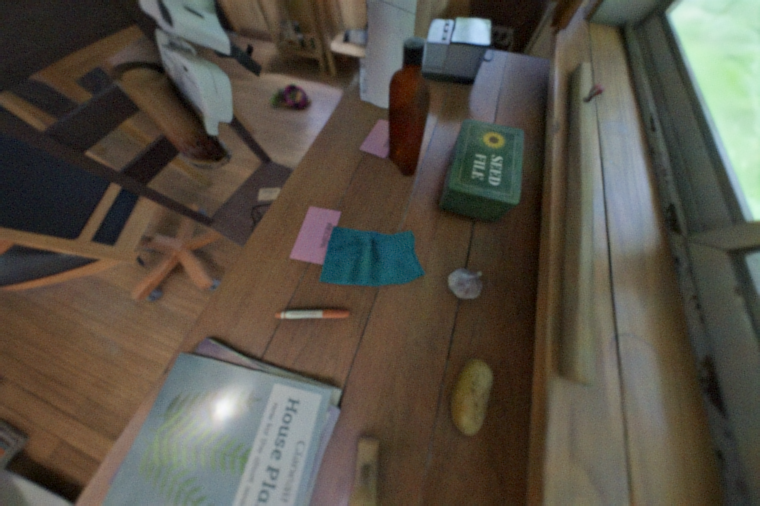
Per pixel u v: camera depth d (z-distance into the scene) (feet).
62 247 1.864
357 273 1.120
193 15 0.834
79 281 3.574
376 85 1.553
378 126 1.577
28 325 3.297
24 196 1.642
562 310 0.793
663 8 1.448
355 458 0.832
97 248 2.104
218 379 0.901
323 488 0.798
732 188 0.861
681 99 1.143
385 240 1.191
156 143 1.695
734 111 9.056
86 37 1.259
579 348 0.680
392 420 0.879
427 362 0.962
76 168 1.947
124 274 3.614
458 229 1.234
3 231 1.554
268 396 0.876
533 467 0.659
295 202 1.319
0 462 2.588
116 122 1.479
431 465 0.821
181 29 0.805
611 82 1.357
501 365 0.955
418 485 0.799
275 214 1.285
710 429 0.657
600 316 0.790
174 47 1.004
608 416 0.670
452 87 1.769
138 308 3.388
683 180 1.006
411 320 1.035
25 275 2.050
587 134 1.064
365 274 1.090
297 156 4.670
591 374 0.650
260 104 5.394
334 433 0.863
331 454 0.837
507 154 1.142
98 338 3.212
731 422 0.631
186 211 2.042
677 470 0.618
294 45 5.781
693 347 0.744
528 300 1.069
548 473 0.618
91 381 2.990
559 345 0.752
